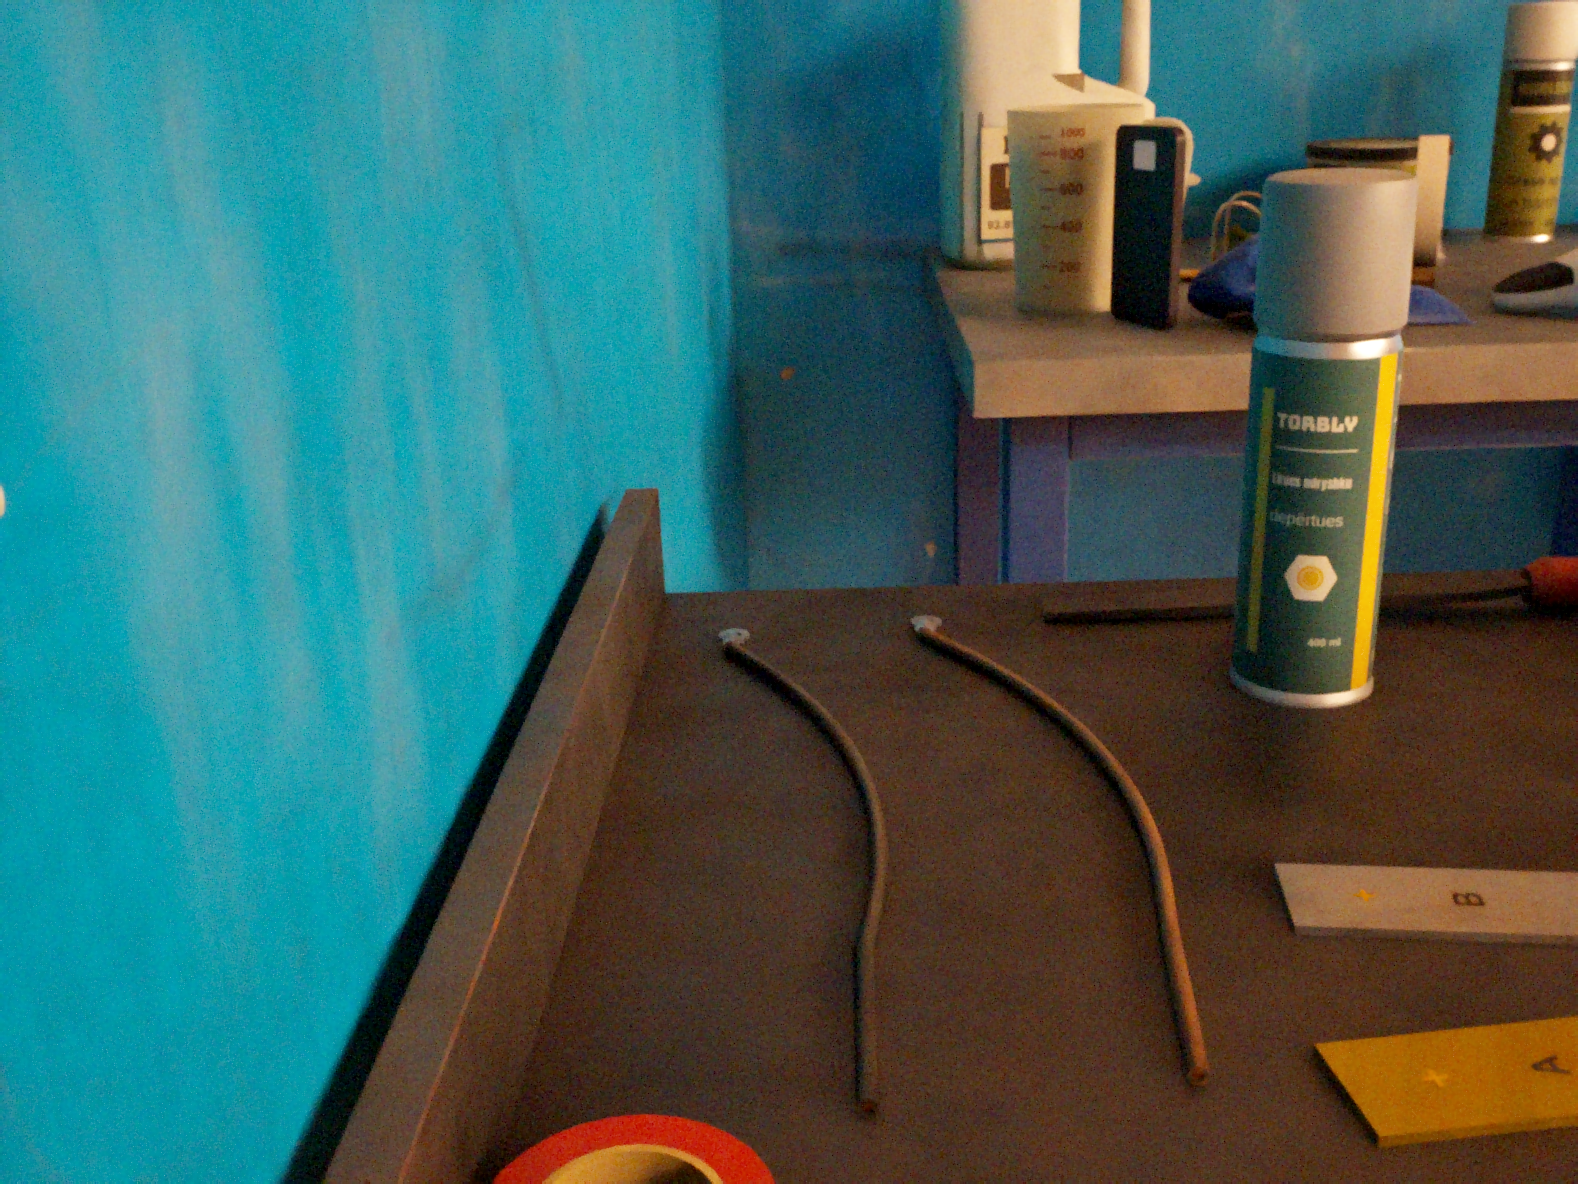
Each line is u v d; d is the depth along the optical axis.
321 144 0.326
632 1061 0.388
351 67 0.348
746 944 0.436
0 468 0.198
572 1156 0.328
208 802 0.259
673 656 0.641
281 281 0.300
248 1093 0.273
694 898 0.460
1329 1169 0.342
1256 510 0.560
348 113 0.345
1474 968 0.411
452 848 0.417
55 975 0.208
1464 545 1.736
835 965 0.424
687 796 0.522
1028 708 0.578
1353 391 0.529
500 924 0.361
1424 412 1.122
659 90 0.976
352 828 0.334
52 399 0.212
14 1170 0.197
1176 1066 0.378
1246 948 0.424
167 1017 0.242
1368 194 0.507
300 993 0.300
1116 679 0.600
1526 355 1.062
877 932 0.433
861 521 1.747
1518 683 0.581
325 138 0.329
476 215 0.466
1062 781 0.522
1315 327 0.524
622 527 0.644
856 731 0.565
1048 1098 0.368
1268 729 0.553
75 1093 0.213
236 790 0.271
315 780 0.312
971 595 0.695
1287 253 0.524
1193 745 0.543
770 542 1.759
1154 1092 0.369
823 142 1.610
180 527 0.251
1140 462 1.715
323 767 0.317
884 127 1.603
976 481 1.646
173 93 0.253
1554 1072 0.365
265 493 0.289
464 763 0.433
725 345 1.493
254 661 0.281
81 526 0.219
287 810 0.296
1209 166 1.606
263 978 0.281
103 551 0.225
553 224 0.594
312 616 0.313
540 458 0.555
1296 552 0.552
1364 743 0.539
